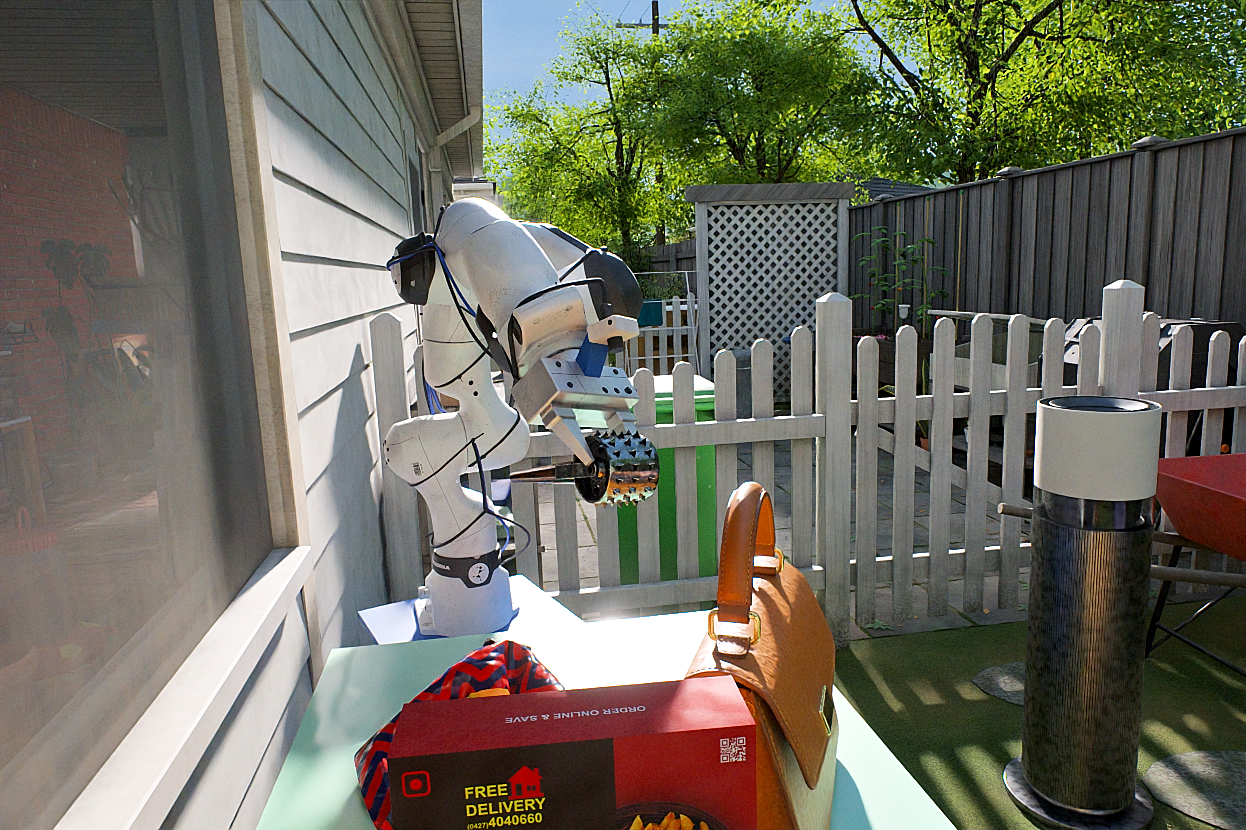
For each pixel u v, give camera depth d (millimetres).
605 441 741
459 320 1335
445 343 1344
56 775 716
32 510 706
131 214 945
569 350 801
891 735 2265
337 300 2000
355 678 1008
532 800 476
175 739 842
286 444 1424
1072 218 4589
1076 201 4547
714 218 7171
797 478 2709
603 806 481
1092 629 1794
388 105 3546
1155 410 1725
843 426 2668
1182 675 2527
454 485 1406
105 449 845
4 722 648
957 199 5680
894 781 767
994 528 3978
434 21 4234
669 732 478
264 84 1449
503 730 487
